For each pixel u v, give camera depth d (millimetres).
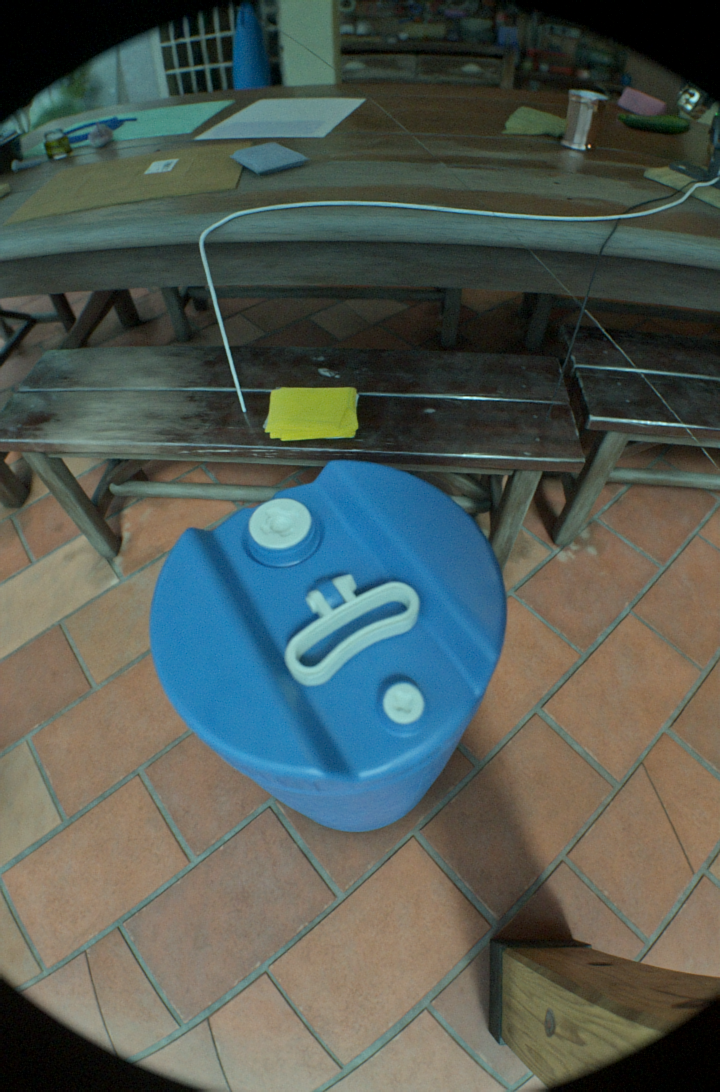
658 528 1326
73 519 1151
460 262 756
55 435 913
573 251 675
